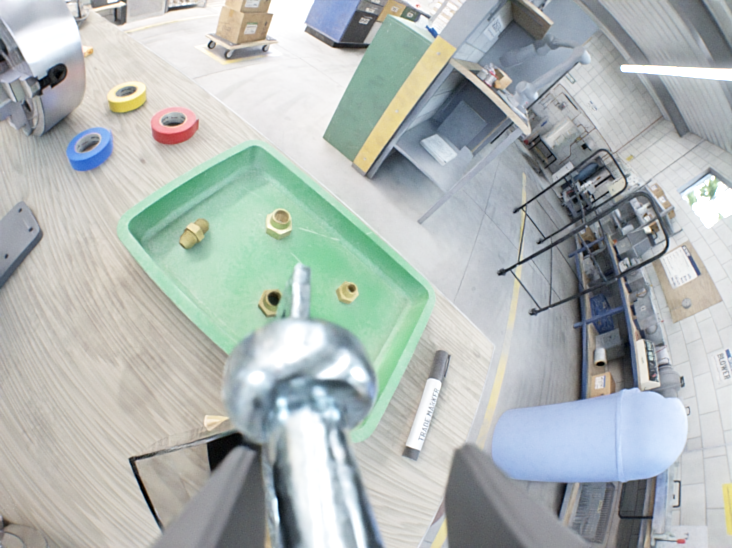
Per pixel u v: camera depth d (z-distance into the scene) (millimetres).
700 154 1737
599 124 3988
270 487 58
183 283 210
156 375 173
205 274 224
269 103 1555
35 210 144
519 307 1917
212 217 249
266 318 236
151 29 1360
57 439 100
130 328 175
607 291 2590
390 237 1522
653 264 2211
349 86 1293
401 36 974
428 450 256
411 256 1539
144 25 1342
